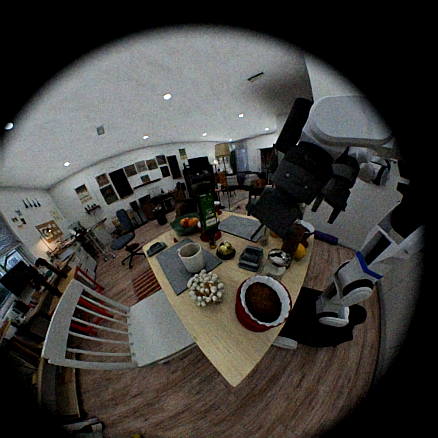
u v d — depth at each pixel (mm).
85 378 373
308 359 350
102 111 612
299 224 207
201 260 349
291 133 84
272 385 324
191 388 424
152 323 508
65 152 863
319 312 394
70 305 258
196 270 357
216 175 4804
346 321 250
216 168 4853
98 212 2691
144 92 615
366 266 147
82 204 2253
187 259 321
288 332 447
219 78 554
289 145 96
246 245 442
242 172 4521
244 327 211
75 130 614
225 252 392
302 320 485
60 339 141
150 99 796
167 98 872
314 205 223
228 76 504
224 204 3215
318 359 312
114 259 2151
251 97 952
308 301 558
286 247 255
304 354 390
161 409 294
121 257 2132
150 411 272
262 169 4920
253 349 167
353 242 737
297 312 526
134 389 402
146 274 1493
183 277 380
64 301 239
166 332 458
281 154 2199
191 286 277
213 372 499
